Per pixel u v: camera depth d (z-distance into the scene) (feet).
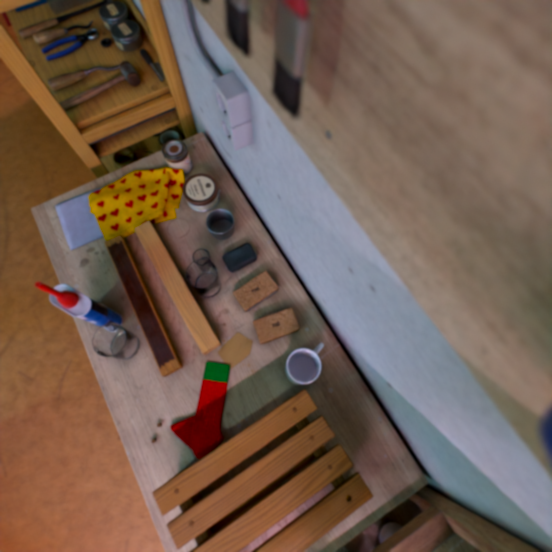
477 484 1.867
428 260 1.096
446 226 0.946
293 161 1.933
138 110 3.483
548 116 0.589
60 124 3.177
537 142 0.626
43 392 5.222
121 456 4.927
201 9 1.779
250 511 2.201
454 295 1.066
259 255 3.144
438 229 0.981
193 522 2.178
